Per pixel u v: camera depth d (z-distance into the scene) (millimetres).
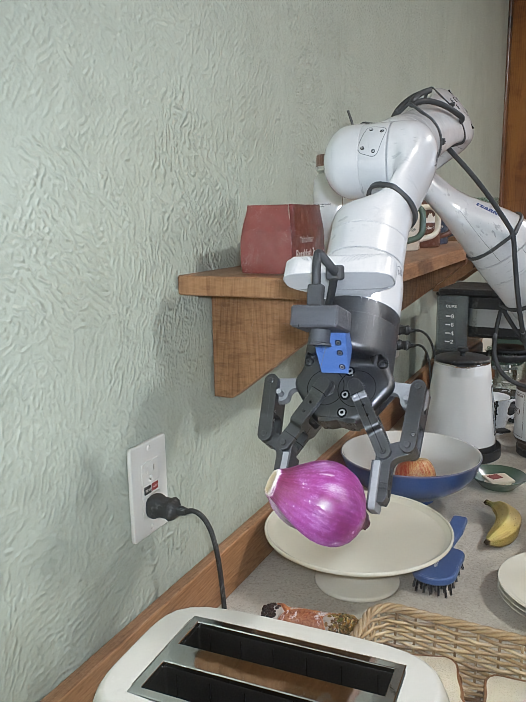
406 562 901
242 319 884
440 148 773
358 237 585
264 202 1026
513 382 1005
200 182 859
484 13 2606
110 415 731
